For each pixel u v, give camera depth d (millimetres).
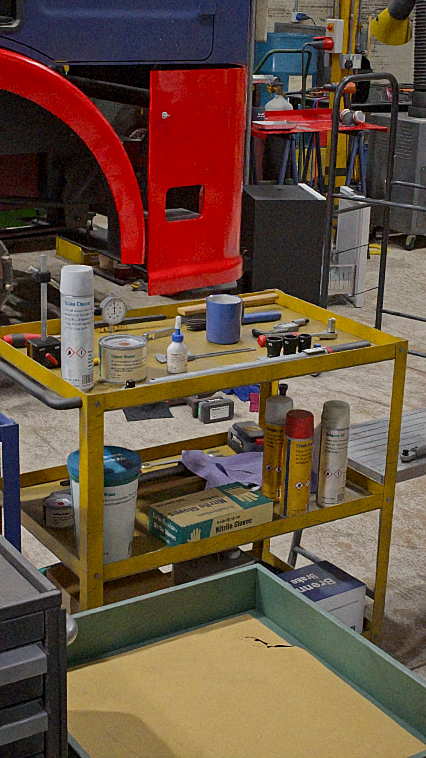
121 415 4663
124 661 1850
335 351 2580
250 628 1961
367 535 3728
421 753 1605
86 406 2238
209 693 1774
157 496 2765
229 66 5064
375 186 7799
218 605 1982
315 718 1722
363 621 2920
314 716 1727
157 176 4631
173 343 2470
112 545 2422
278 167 8083
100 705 1736
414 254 7581
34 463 4183
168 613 1927
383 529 2771
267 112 7243
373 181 7808
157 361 2557
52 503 2603
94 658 1864
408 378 5213
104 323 2738
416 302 6450
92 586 2360
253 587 2014
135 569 2410
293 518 2609
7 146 4563
